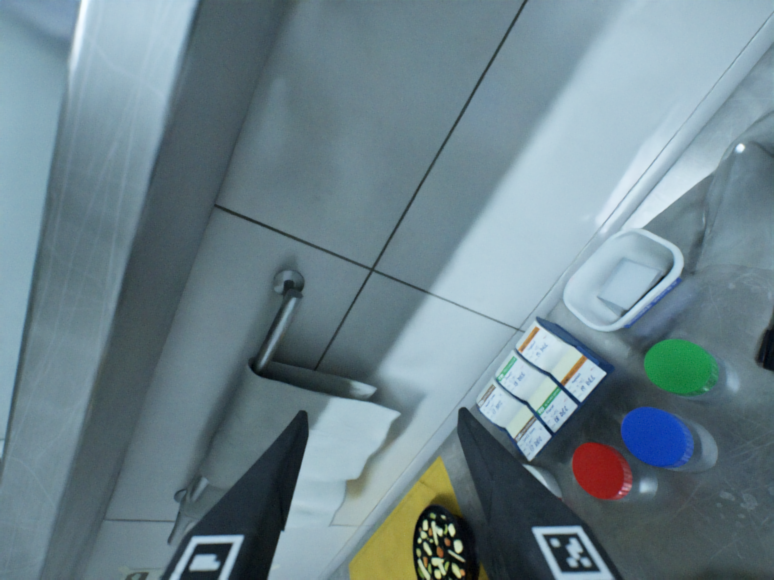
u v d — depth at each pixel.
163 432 0.503
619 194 0.491
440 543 0.550
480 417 0.620
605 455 0.367
